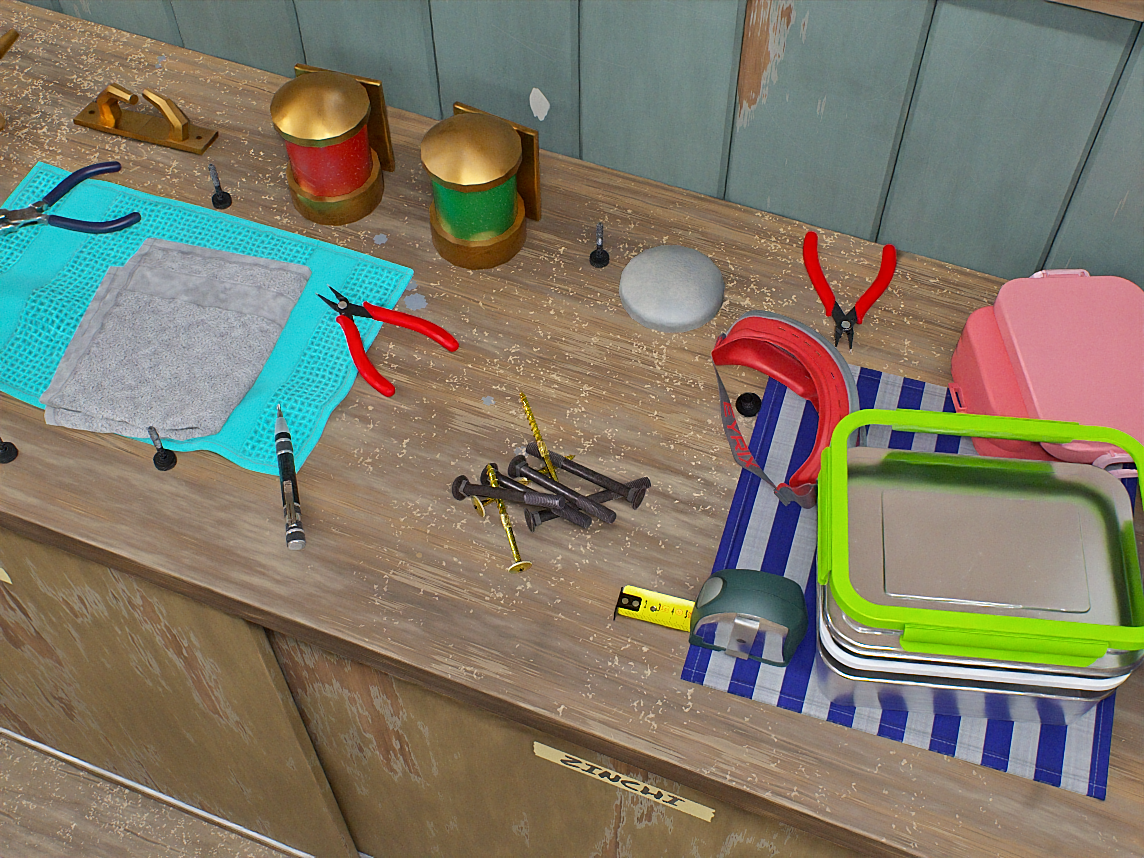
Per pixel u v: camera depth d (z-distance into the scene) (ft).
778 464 3.549
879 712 3.163
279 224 4.052
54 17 4.583
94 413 3.587
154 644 4.117
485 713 3.763
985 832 3.019
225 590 3.366
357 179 3.969
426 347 3.789
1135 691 3.205
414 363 3.758
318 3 4.118
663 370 3.740
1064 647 2.719
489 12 3.888
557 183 4.141
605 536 3.447
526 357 3.768
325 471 3.561
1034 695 2.965
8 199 4.100
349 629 3.304
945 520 3.003
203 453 3.594
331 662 3.912
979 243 3.866
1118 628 2.721
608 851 4.293
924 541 2.973
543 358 3.766
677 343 3.793
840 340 3.796
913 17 3.379
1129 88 3.306
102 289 3.852
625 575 3.384
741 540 3.422
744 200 4.083
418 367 3.750
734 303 3.873
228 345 3.717
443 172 3.679
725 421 3.576
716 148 3.963
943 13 3.338
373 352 3.780
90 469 3.568
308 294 3.886
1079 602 2.888
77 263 3.956
